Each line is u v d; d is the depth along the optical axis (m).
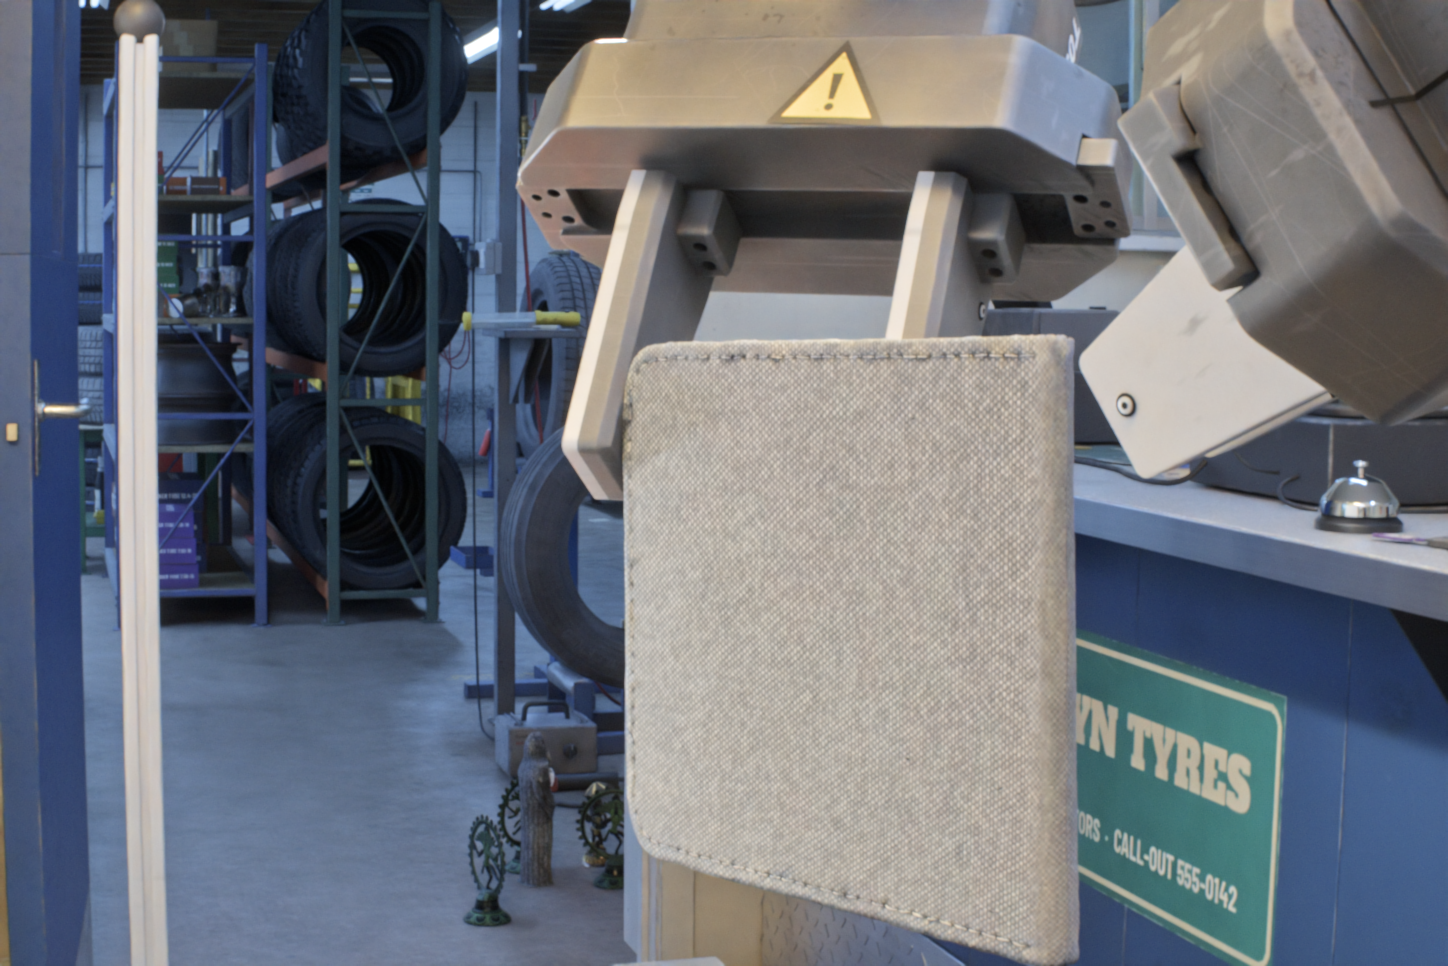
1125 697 2.551
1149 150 0.243
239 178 10.898
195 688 6.527
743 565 0.393
